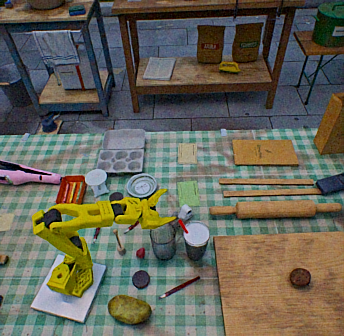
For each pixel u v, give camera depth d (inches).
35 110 99.53
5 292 30.94
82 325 28.50
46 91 96.27
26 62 121.19
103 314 29.06
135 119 94.15
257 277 30.05
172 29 134.78
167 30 134.35
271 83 87.96
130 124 92.56
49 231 24.18
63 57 77.90
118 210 26.77
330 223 34.38
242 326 27.18
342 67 107.88
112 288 30.68
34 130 92.81
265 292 29.05
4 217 37.07
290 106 94.63
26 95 98.87
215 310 28.81
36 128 93.40
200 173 40.30
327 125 39.84
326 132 40.35
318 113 91.76
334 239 32.35
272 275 30.11
